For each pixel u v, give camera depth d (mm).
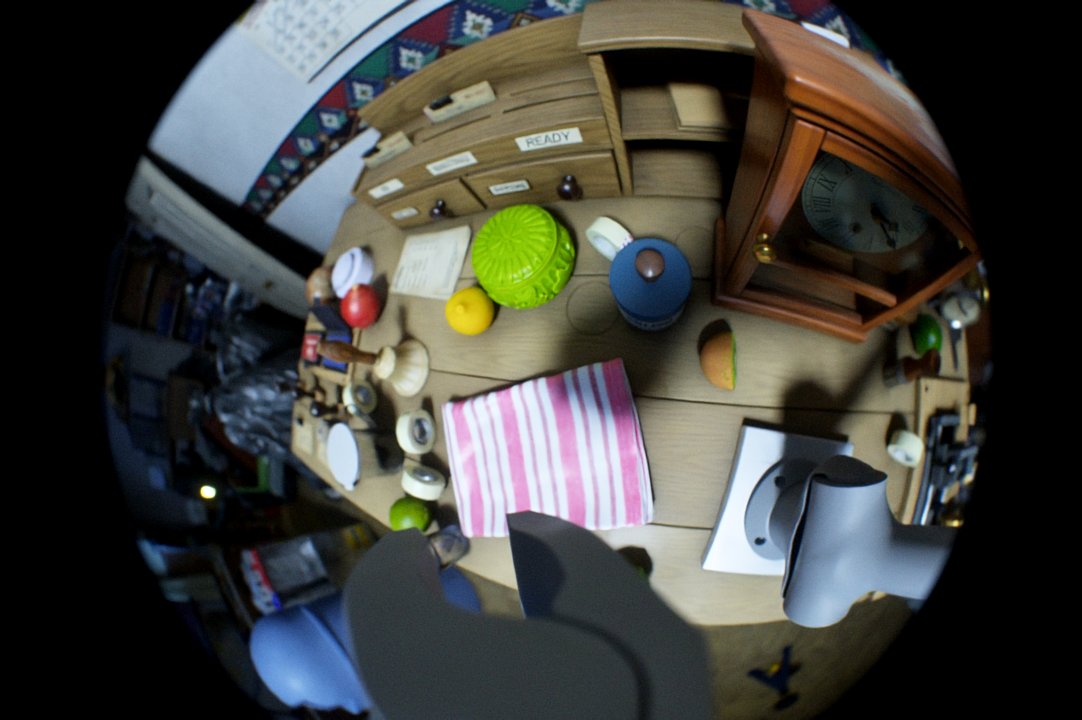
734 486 227
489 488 319
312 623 436
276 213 608
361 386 409
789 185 98
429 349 400
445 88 294
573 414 303
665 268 250
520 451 315
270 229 702
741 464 229
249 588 793
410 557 72
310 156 410
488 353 364
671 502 261
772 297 215
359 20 143
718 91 193
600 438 288
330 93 265
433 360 394
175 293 981
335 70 222
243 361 719
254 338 767
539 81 263
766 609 185
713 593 218
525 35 210
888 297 118
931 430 112
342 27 143
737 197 192
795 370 236
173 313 947
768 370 248
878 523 70
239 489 871
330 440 323
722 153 292
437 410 377
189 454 1091
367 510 400
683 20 113
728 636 655
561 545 78
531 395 315
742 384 257
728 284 228
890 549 51
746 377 257
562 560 69
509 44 224
